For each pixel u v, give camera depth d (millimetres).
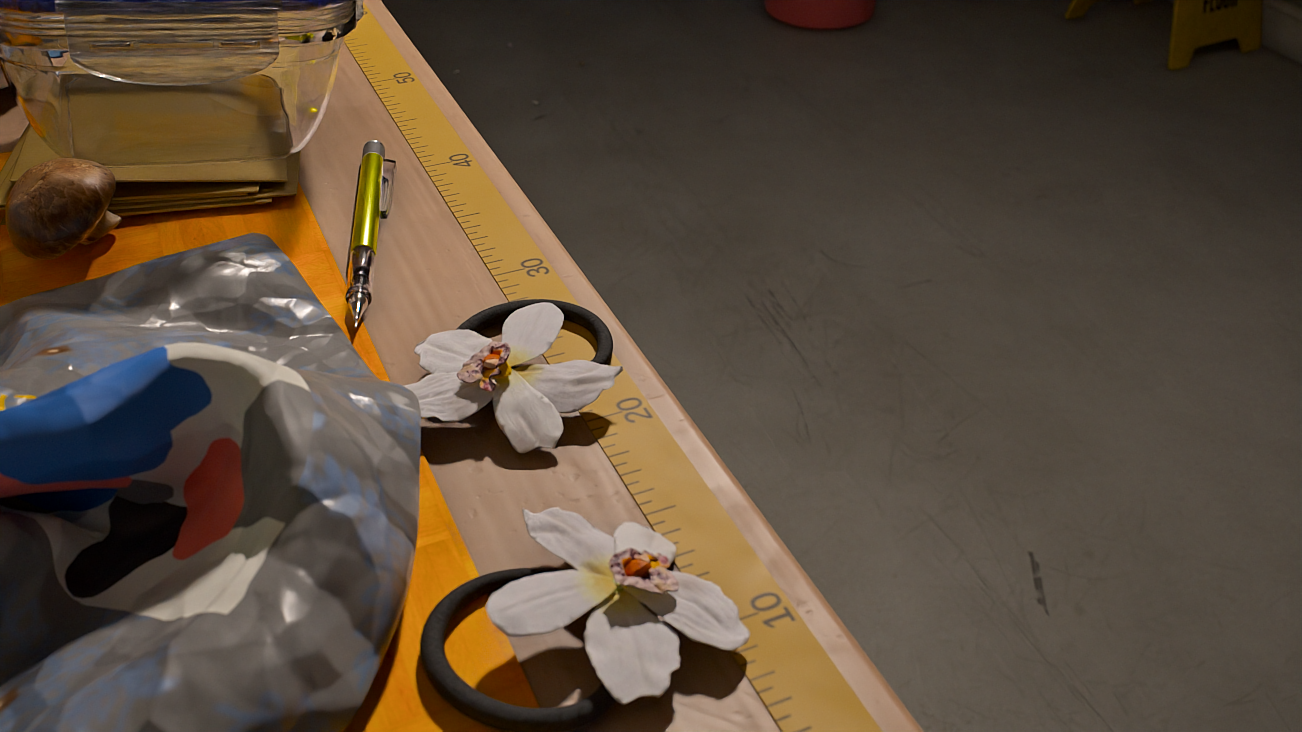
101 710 288
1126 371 1941
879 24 3068
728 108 2677
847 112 2669
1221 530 1661
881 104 2702
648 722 327
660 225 2281
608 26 3037
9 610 339
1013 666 1474
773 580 366
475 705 320
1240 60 2916
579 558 356
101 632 331
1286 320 2059
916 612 1539
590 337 463
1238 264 2196
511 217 533
